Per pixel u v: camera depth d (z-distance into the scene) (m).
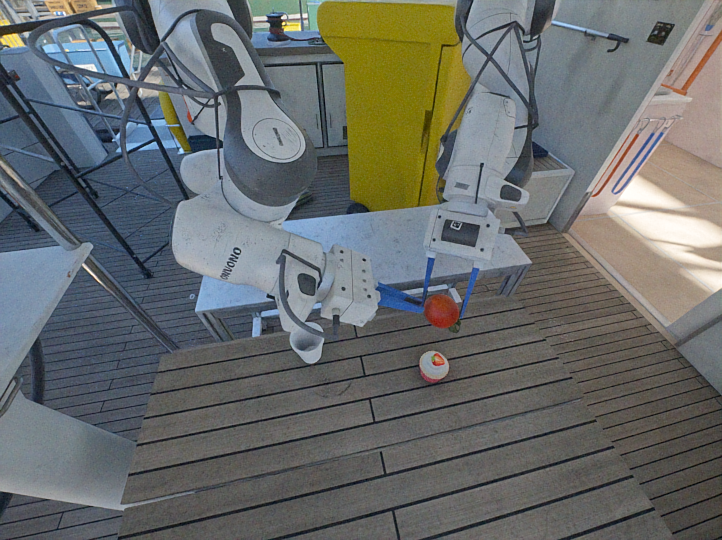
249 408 0.636
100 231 2.170
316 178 2.720
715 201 2.552
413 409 0.639
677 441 1.245
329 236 1.096
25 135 2.538
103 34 1.278
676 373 1.457
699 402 1.359
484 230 0.463
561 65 1.996
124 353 1.502
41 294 0.520
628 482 0.550
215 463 0.565
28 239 2.101
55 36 2.464
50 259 0.581
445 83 1.356
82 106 3.898
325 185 2.638
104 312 1.674
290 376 0.686
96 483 0.706
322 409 0.637
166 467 0.559
